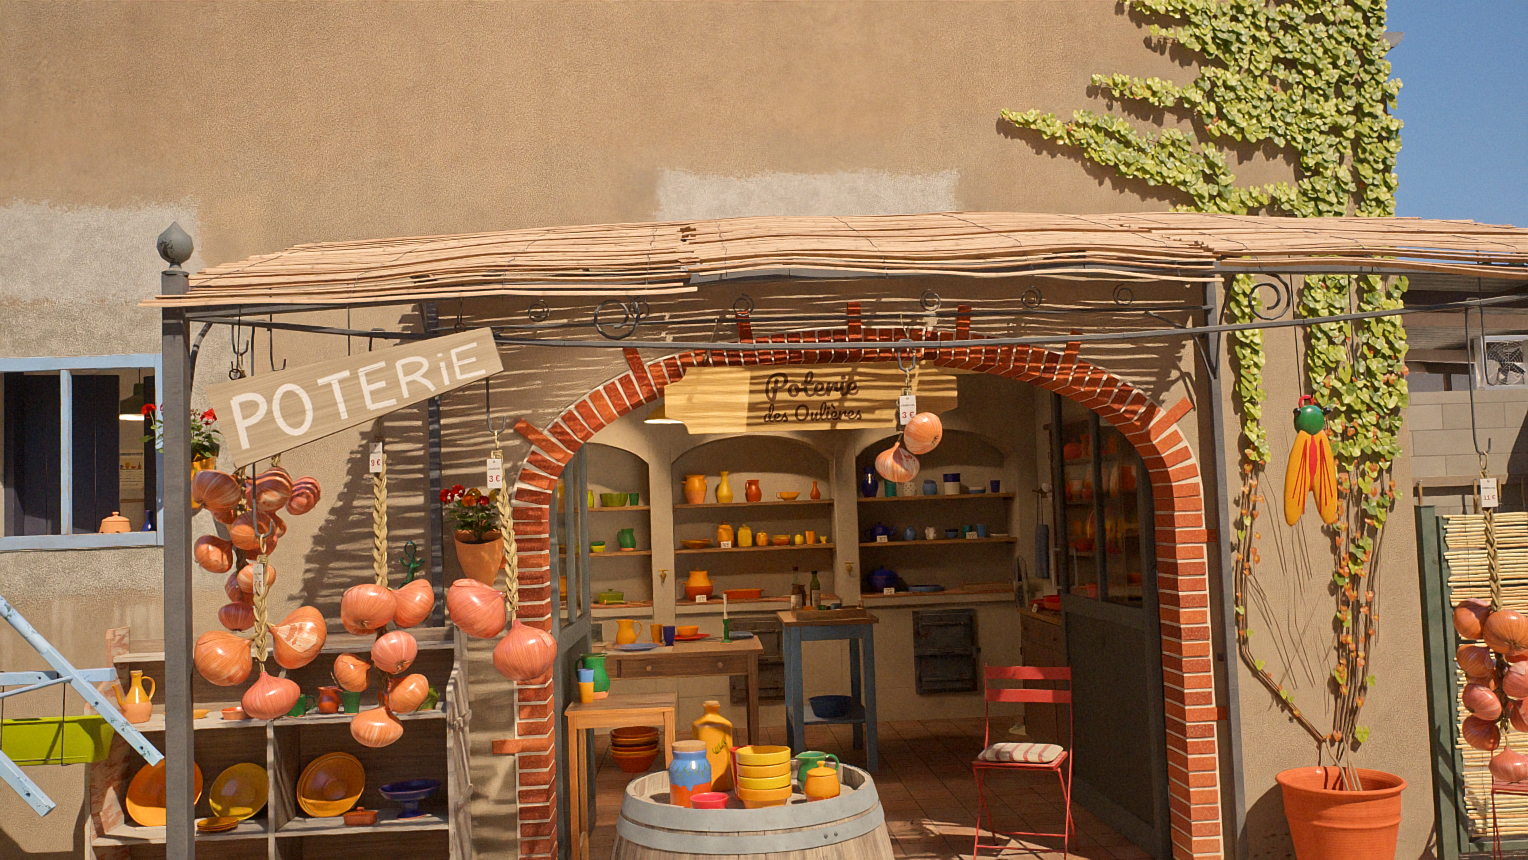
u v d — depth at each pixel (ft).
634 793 9.825
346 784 15.861
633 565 31.816
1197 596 16.918
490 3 16.945
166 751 8.101
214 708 15.941
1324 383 17.095
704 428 16.455
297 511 10.300
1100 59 17.344
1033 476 31.229
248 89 16.704
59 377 17.744
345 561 16.400
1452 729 17.155
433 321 16.419
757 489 31.460
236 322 8.354
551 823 16.427
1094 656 20.469
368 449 16.502
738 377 16.519
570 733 17.326
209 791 15.876
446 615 16.426
